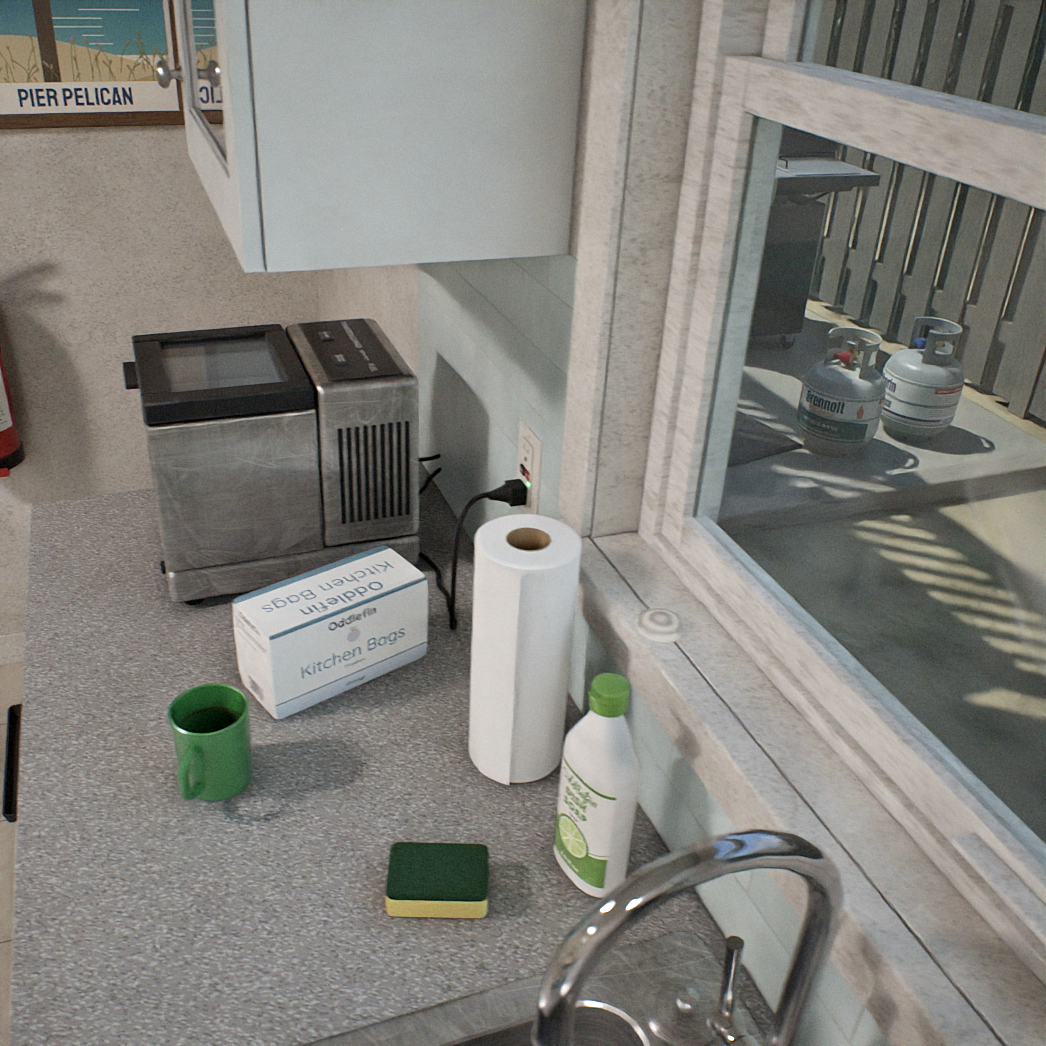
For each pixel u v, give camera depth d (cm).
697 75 89.2
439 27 90.8
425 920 95.5
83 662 125.2
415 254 100.6
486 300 132.7
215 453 125.8
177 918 94.2
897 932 69.2
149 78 209.7
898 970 66.6
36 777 108.4
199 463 125.7
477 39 92.5
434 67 92.4
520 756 109.4
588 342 102.2
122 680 122.7
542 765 111.1
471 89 94.6
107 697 119.9
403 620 124.3
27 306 224.3
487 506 144.9
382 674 126.0
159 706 119.1
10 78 200.7
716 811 93.6
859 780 81.7
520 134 98.3
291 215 94.4
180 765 100.4
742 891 91.1
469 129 96.4
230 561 134.1
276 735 116.0
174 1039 83.9
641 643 96.3
